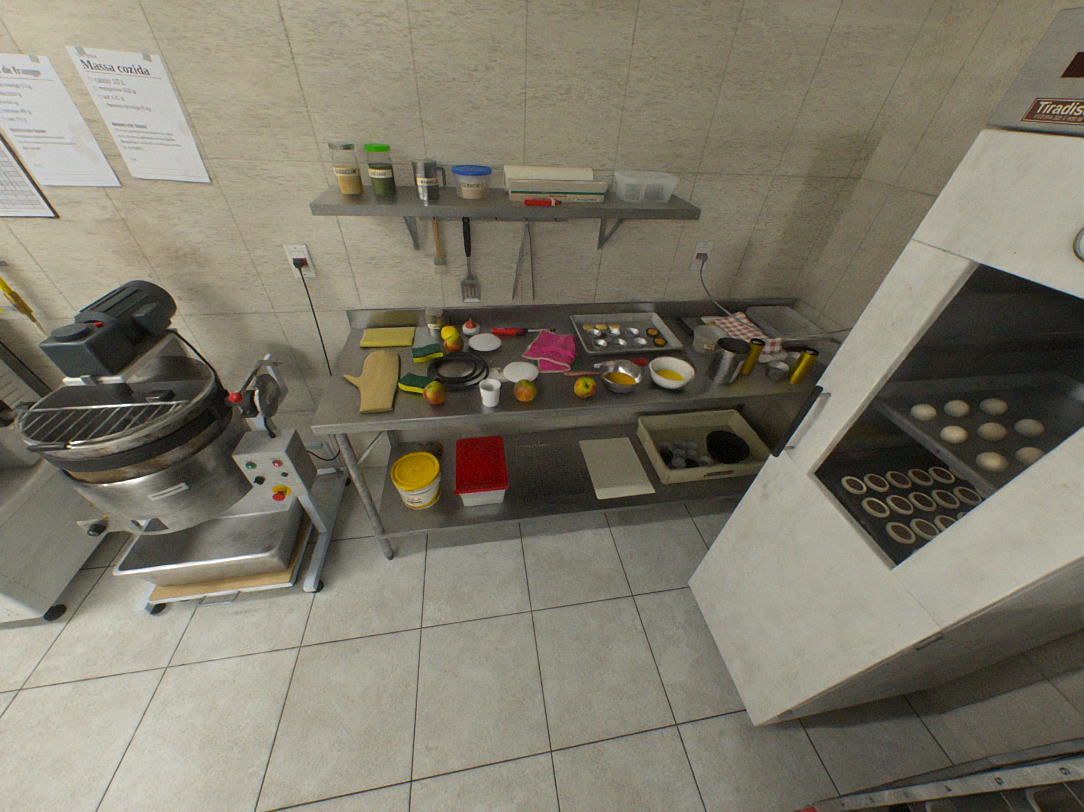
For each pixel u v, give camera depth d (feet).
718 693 4.646
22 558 4.509
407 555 5.787
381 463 7.025
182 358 4.216
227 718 4.242
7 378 4.612
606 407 4.216
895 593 2.587
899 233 4.652
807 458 3.214
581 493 5.940
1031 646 3.544
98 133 3.606
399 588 5.409
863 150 4.837
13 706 4.229
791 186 4.982
